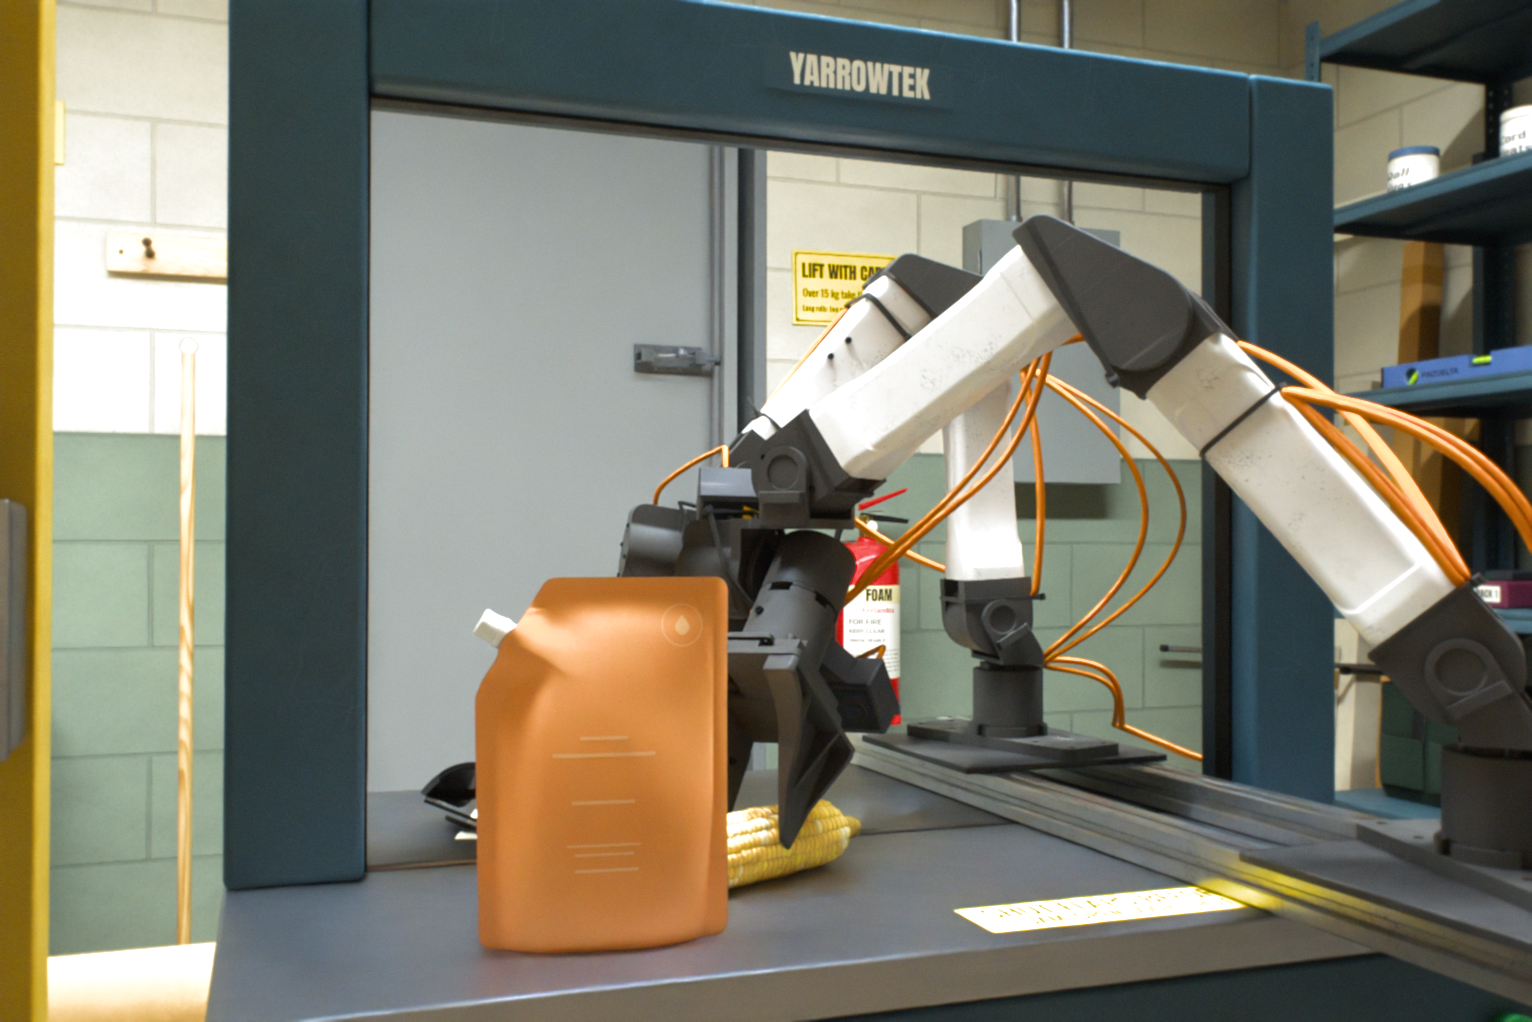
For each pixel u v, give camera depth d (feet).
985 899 2.790
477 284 9.734
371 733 9.466
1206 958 2.625
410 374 9.576
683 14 3.173
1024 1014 2.494
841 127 3.303
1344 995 2.732
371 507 9.480
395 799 3.837
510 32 3.041
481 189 9.750
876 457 3.019
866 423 3.020
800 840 2.933
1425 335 9.920
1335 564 2.579
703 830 2.501
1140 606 11.162
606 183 10.050
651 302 10.153
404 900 2.772
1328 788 3.758
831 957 2.402
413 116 9.600
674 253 10.215
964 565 3.977
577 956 2.404
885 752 4.227
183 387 8.384
